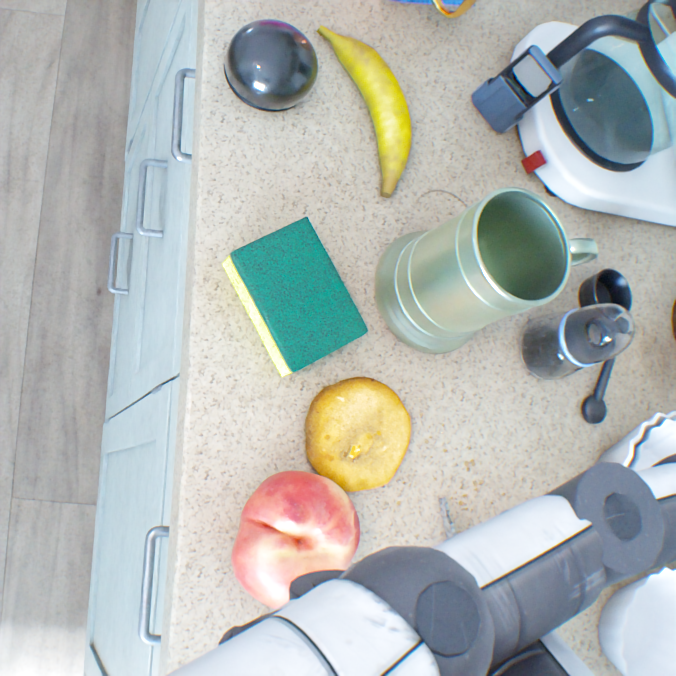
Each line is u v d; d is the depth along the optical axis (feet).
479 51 2.246
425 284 1.765
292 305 1.822
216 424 1.829
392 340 1.944
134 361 3.443
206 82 2.076
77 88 5.340
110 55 5.446
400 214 2.046
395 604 0.369
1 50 5.349
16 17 5.438
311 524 1.537
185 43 2.960
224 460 1.808
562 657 0.389
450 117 2.158
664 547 0.422
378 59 2.054
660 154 2.095
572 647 1.775
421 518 1.826
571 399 1.968
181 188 2.719
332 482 1.630
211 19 2.135
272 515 1.565
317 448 1.806
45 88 5.309
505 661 0.405
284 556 1.531
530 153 2.106
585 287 2.024
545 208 1.608
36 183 5.112
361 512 1.813
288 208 2.005
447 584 0.372
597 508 0.418
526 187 2.132
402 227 2.036
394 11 2.238
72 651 4.345
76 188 5.138
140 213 3.158
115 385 4.245
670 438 1.805
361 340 1.933
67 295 4.936
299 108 2.092
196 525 1.758
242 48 1.985
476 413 1.920
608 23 1.685
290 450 1.834
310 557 1.531
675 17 1.567
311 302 1.828
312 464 1.808
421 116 2.144
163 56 3.578
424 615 0.361
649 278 2.116
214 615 1.705
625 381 2.008
